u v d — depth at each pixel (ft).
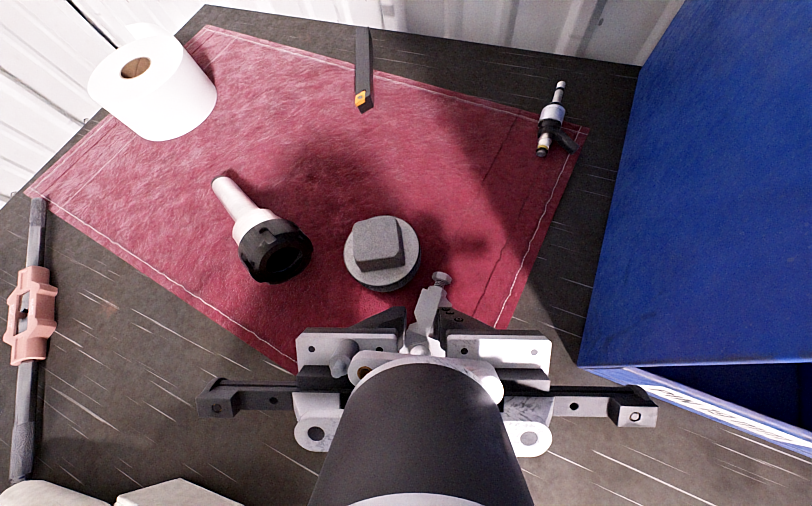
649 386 0.522
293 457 0.637
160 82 0.926
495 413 0.271
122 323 0.806
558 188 0.803
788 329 0.247
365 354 0.334
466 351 0.386
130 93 0.922
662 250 0.466
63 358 0.787
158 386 0.729
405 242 0.711
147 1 1.706
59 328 0.823
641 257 0.522
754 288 0.290
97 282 0.867
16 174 2.080
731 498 0.532
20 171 2.086
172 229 0.901
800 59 0.331
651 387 0.522
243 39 1.239
